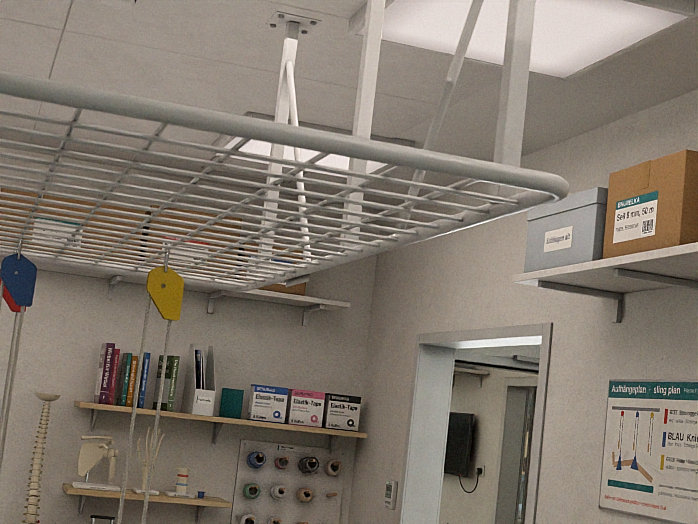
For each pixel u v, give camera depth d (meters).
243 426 5.487
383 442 5.294
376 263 5.752
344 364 5.663
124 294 5.374
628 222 3.035
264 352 5.549
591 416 3.603
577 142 3.951
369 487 5.381
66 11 3.243
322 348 5.636
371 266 5.749
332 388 5.634
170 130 4.540
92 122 4.554
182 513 5.366
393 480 5.065
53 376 5.247
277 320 5.581
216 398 5.460
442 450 5.021
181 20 3.209
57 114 4.486
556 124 3.851
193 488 5.391
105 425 5.297
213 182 5.537
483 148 4.286
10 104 4.410
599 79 3.329
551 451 3.810
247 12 3.084
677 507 3.099
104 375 5.084
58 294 5.285
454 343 4.781
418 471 4.980
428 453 5.000
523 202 1.598
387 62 3.376
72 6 3.195
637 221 2.993
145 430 5.349
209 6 3.070
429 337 4.927
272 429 5.528
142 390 5.151
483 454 8.076
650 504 3.219
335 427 5.433
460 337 4.619
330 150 1.397
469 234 4.710
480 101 3.684
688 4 2.622
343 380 5.654
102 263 3.104
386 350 5.434
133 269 3.037
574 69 3.109
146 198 1.930
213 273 2.908
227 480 5.442
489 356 5.885
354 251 2.232
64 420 5.245
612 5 2.629
